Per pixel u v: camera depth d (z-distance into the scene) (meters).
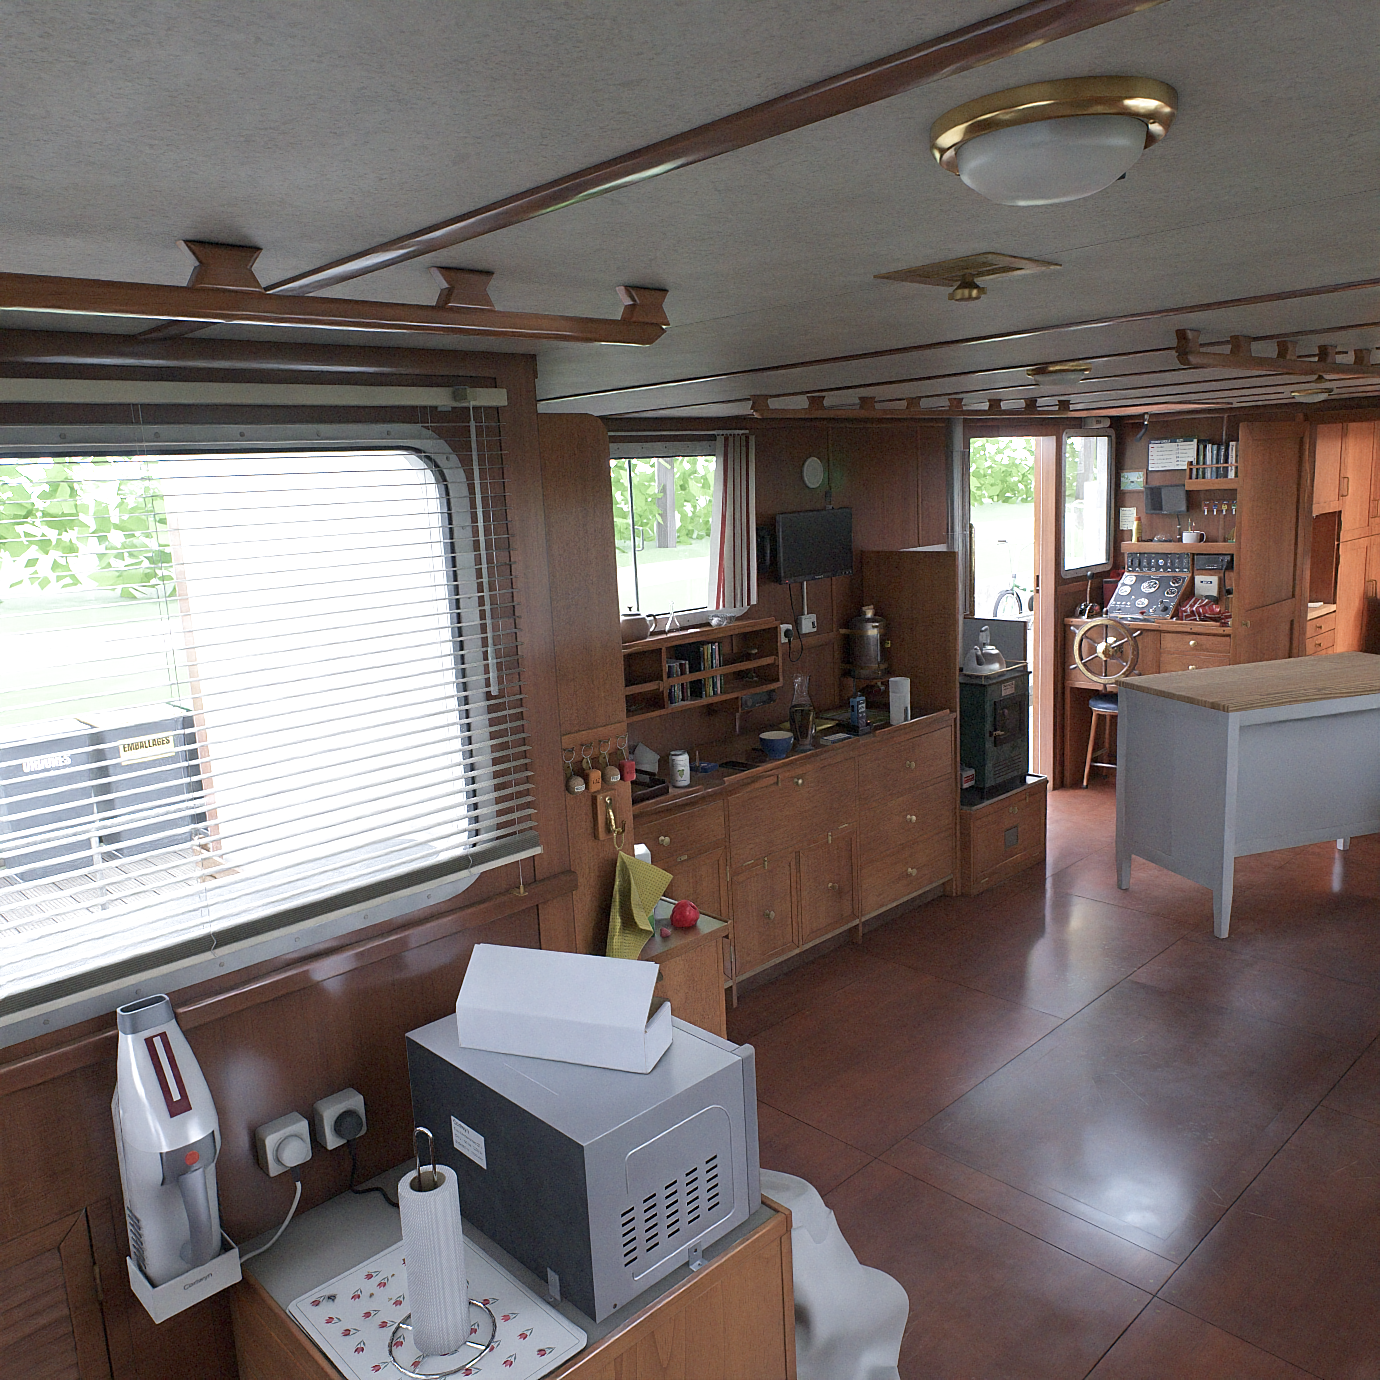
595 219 0.939
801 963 4.217
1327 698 4.195
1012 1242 2.667
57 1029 1.467
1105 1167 2.930
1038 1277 2.550
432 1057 1.676
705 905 3.761
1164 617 5.953
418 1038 1.713
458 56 0.572
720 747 4.264
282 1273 1.606
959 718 4.858
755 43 0.575
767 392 3.042
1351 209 1.065
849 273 1.261
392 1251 1.625
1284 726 4.563
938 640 4.668
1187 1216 2.729
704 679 4.093
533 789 1.963
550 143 0.724
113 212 0.843
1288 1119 3.101
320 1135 1.730
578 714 2.092
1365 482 6.512
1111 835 5.478
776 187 0.865
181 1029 1.559
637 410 3.534
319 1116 1.720
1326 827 4.716
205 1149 1.445
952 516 4.889
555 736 1.984
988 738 4.798
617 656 2.143
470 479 1.814
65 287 0.880
